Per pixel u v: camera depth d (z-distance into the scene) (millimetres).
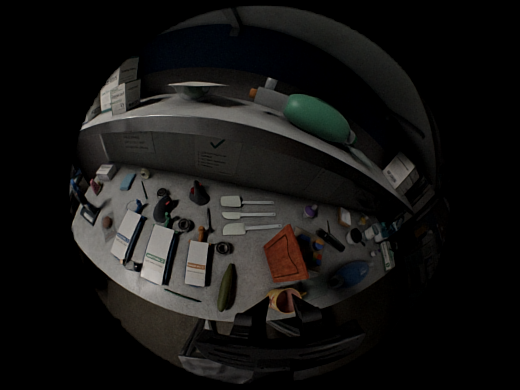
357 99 283
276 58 223
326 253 532
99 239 199
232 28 117
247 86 303
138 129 141
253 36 156
